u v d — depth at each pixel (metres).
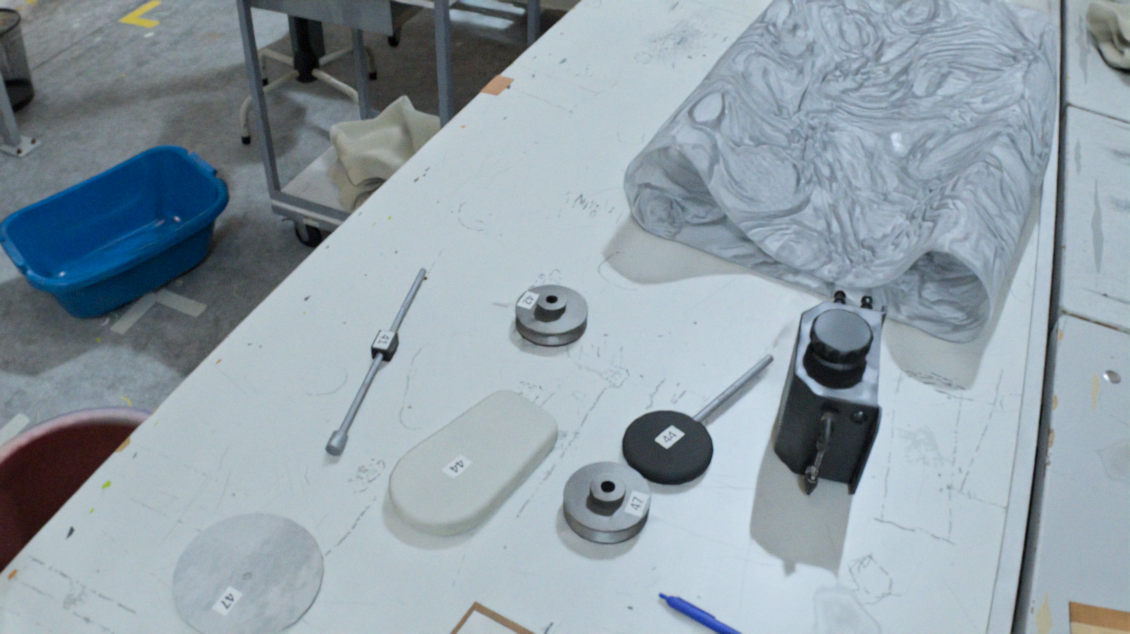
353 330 1.078
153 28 3.394
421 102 2.981
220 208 2.236
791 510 0.906
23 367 2.086
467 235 1.210
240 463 0.931
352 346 1.059
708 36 1.646
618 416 0.992
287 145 2.789
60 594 0.806
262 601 0.813
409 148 2.421
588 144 1.373
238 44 3.282
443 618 0.813
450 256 1.179
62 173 2.678
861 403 0.848
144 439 0.948
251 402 0.992
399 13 1.956
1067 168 1.355
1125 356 1.053
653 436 0.946
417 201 1.262
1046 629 0.789
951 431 0.982
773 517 0.899
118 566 0.834
